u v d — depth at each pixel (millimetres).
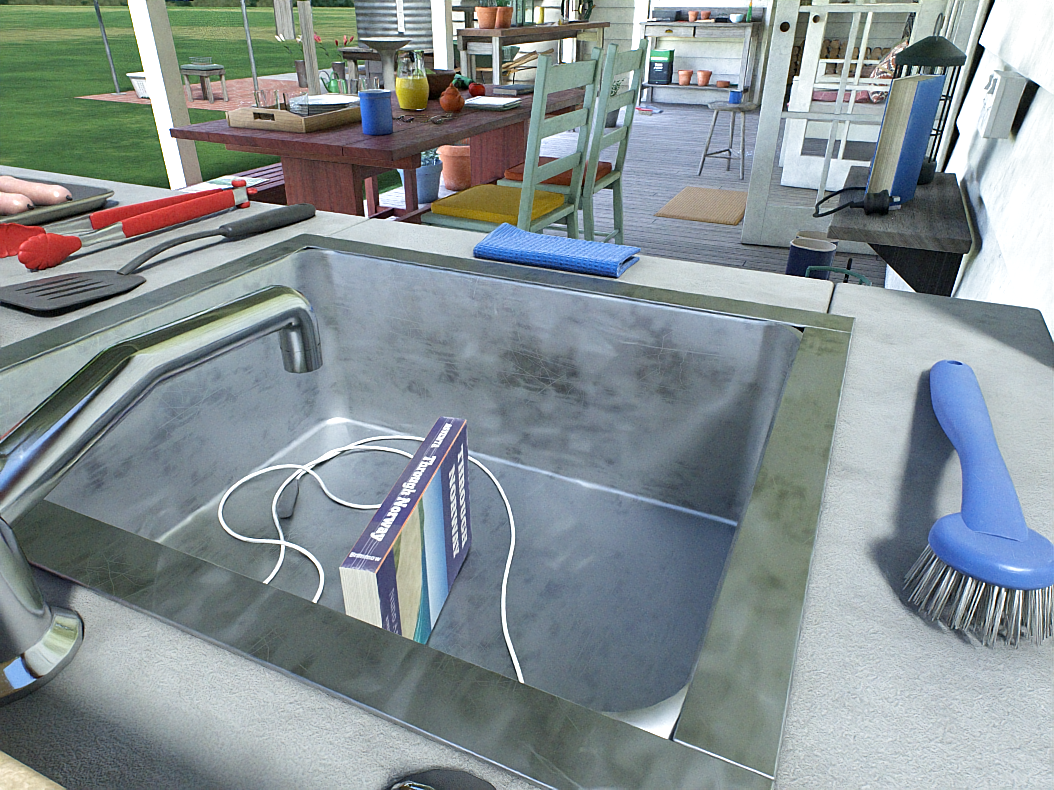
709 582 568
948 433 364
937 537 278
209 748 235
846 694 254
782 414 419
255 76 8324
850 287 612
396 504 456
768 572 304
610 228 4036
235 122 2364
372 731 240
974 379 432
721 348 568
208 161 5637
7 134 6626
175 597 290
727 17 8256
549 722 240
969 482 301
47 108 8152
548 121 2243
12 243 674
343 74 9954
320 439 751
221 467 657
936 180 1431
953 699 252
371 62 10414
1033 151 874
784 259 3560
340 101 2611
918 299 588
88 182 944
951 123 1766
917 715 247
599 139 2747
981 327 538
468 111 2735
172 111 3077
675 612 541
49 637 263
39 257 634
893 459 383
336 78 9957
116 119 7492
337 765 230
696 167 5503
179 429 604
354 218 799
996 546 268
